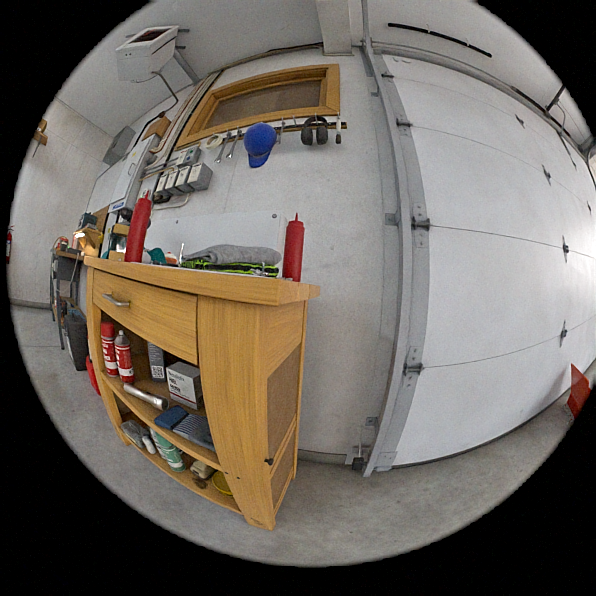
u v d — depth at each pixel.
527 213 0.543
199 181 0.814
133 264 0.295
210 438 0.296
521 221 0.549
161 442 0.280
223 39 0.813
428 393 0.541
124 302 0.293
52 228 0.830
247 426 0.228
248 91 1.100
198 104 1.102
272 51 1.046
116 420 0.298
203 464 0.326
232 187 0.865
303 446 0.623
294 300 0.308
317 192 0.785
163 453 0.270
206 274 0.255
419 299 0.607
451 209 0.628
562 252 0.446
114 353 0.387
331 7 0.474
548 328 0.426
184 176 0.817
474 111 0.663
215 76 1.205
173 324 0.278
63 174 0.825
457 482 0.240
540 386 0.358
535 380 0.388
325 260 0.738
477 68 0.664
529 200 0.544
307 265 0.746
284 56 1.070
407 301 0.580
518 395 0.408
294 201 0.795
